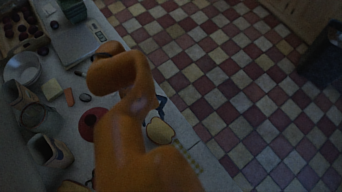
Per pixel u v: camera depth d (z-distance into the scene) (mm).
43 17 955
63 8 892
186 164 277
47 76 821
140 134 336
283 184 1406
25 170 599
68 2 925
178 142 730
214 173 697
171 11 2043
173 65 1775
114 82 416
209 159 716
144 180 241
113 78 411
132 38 1880
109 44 478
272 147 1517
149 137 718
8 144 592
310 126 1600
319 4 1642
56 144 618
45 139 627
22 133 717
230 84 1723
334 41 1362
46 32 861
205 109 1619
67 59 824
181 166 261
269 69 1807
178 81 1712
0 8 880
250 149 1504
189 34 1927
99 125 323
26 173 594
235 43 1912
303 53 1906
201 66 1784
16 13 912
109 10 2012
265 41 1938
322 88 1755
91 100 786
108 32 928
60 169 674
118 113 331
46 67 838
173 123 764
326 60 1487
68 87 805
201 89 1692
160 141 714
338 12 1529
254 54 1866
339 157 1499
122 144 298
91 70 416
